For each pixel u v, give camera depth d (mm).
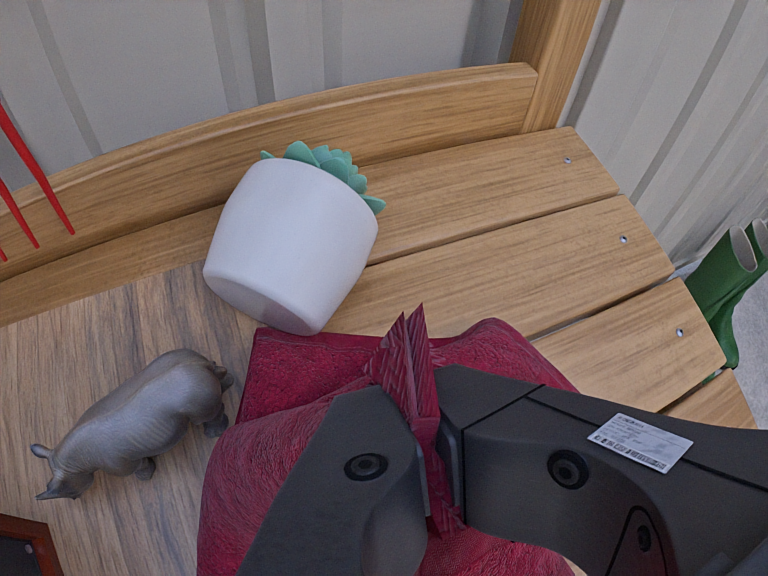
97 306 277
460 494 72
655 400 261
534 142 371
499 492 65
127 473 196
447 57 366
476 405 72
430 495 74
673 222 915
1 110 176
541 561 114
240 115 285
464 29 345
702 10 383
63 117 276
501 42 368
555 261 311
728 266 917
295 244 218
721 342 1111
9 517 166
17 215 231
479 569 97
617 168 623
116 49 252
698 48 441
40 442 226
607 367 272
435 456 74
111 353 261
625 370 271
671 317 292
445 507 74
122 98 286
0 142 269
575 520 58
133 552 202
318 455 65
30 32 211
